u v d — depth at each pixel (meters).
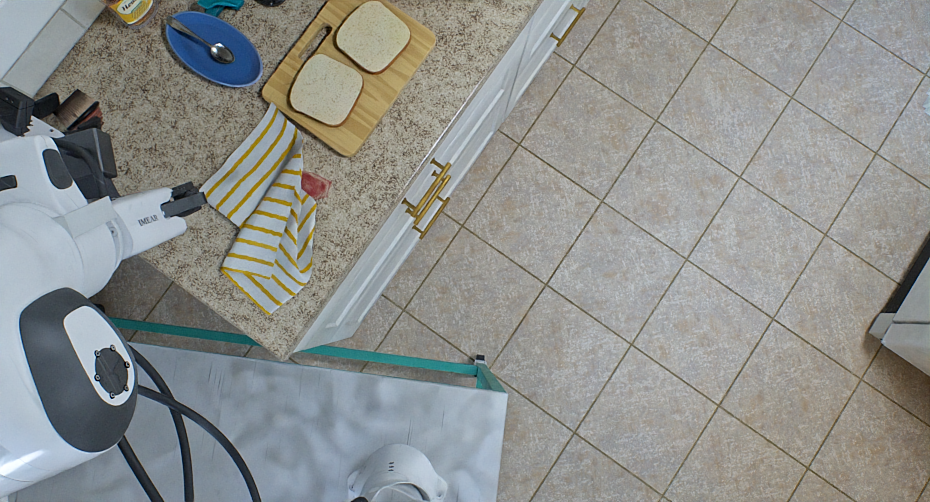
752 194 1.996
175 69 1.077
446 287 1.950
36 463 0.376
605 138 2.012
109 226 0.500
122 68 1.076
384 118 1.071
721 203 1.992
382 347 1.926
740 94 2.035
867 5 2.076
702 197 1.993
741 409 1.917
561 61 2.041
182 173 1.056
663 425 1.909
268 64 1.080
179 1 1.091
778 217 1.988
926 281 1.830
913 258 1.978
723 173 2.003
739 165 2.007
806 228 1.985
